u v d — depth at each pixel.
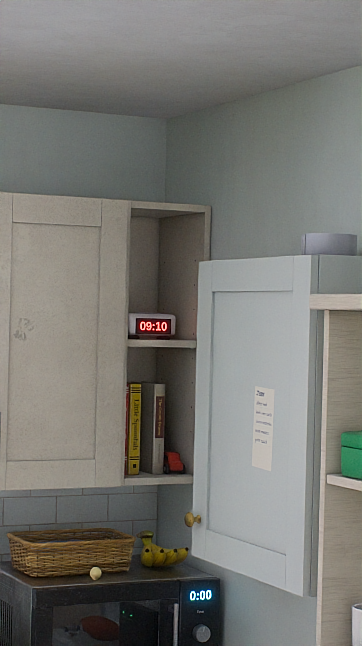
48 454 3.473
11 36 2.829
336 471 2.744
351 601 2.763
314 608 3.177
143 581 3.483
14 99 3.661
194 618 3.520
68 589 3.376
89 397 3.517
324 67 3.088
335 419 2.741
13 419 3.434
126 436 3.660
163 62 3.076
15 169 3.765
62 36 2.816
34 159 3.787
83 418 3.511
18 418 3.439
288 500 2.862
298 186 3.280
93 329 3.519
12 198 3.416
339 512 2.748
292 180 3.306
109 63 3.104
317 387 2.809
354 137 3.066
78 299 3.501
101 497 3.874
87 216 3.499
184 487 3.799
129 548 3.572
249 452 3.033
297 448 2.833
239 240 3.540
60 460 3.479
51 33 2.789
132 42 2.860
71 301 3.493
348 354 2.751
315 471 2.810
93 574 3.468
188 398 3.736
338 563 2.749
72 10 2.573
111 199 3.525
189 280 3.745
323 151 3.182
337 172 3.126
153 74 3.231
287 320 2.896
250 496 3.025
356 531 2.765
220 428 3.159
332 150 3.147
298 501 2.825
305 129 3.256
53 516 3.815
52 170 3.810
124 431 3.583
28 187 3.781
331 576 2.743
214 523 3.176
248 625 3.457
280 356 2.919
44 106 3.771
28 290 3.445
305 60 3.011
